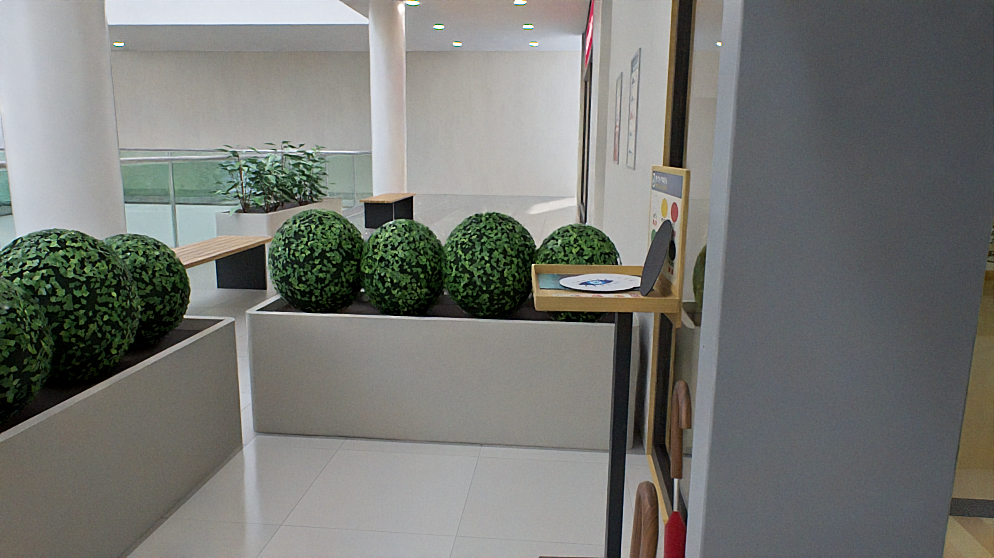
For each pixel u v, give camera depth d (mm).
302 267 2973
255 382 3047
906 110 529
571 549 2227
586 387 2911
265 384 3043
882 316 561
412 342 2943
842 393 576
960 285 550
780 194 550
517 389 2940
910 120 530
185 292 2663
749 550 610
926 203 541
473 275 2952
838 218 549
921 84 525
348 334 2963
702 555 615
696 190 2690
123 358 2505
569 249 2915
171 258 2657
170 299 2595
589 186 7814
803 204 550
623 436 1857
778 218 553
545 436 2970
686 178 1549
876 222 547
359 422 3037
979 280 548
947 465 579
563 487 2631
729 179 552
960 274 549
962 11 513
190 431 2554
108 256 2229
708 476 601
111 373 2342
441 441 3020
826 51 526
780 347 573
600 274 1981
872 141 536
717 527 609
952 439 575
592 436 2950
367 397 3011
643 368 3101
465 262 2943
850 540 600
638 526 999
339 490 2588
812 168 544
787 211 552
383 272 2983
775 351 574
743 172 549
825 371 573
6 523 1710
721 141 578
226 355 2813
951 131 529
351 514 2421
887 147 536
